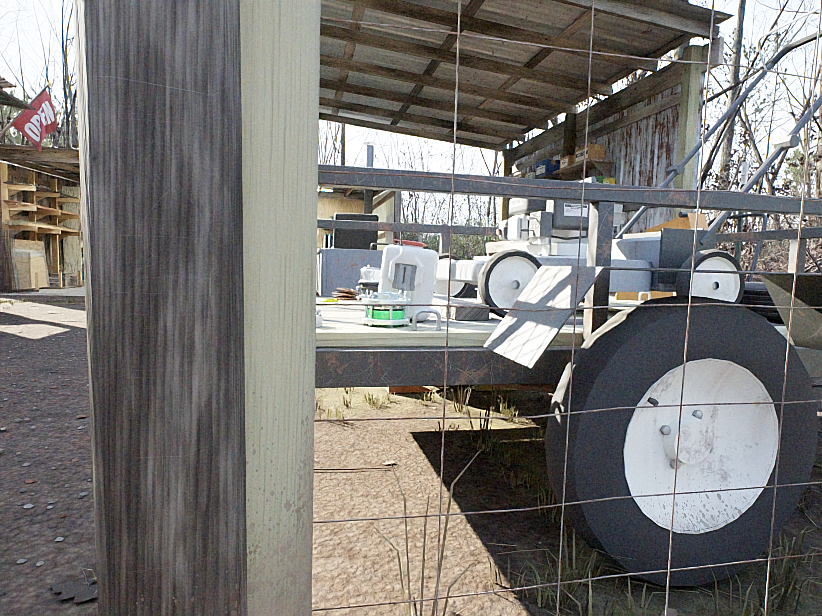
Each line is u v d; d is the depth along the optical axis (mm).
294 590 514
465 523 1172
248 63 440
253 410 466
